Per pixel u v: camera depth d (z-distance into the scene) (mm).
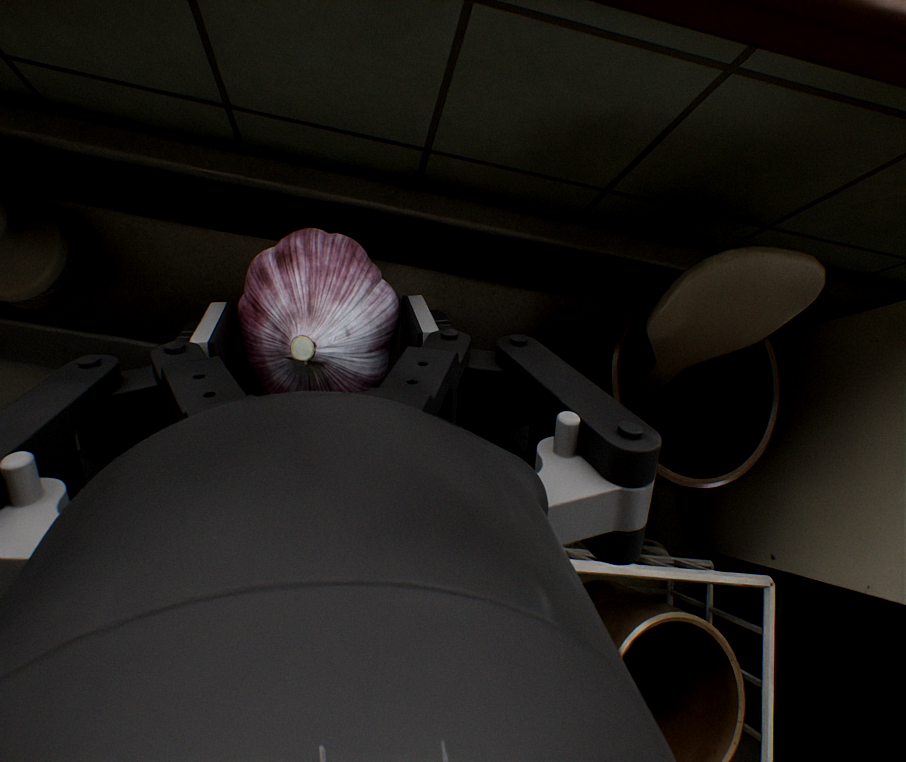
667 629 345
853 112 219
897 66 159
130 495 51
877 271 355
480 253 359
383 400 66
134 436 137
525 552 52
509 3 189
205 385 113
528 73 222
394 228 337
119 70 254
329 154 304
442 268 396
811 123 228
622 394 340
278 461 51
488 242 339
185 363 122
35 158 307
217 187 313
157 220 376
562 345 363
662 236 347
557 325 418
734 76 208
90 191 342
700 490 407
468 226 325
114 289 366
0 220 289
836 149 242
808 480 314
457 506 52
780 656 420
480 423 399
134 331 365
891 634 371
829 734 375
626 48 202
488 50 212
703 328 276
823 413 309
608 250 338
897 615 345
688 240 347
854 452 288
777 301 256
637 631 283
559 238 333
